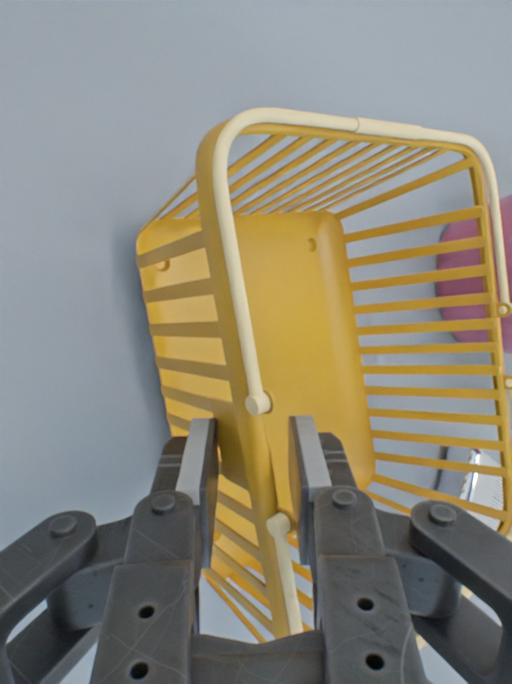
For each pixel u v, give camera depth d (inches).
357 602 2.77
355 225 10.47
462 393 8.60
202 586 7.95
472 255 11.45
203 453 4.71
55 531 3.53
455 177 13.23
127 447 7.11
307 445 4.83
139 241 6.88
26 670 3.36
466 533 3.55
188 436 5.03
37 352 6.31
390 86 11.31
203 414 7.81
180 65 7.68
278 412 8.86
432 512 3.69
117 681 2.31
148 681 2.31
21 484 6.18
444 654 3.59
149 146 7.34
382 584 2.86
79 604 3.59
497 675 3.17
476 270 8.00
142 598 2.78
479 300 8.07
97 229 6.82
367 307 9.48
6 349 6.07
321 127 5.24
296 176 6.51
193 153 7.84
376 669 2.47
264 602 7.10
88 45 6.72
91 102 6.76
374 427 10.89
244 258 8.35
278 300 8.86
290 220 8.83
